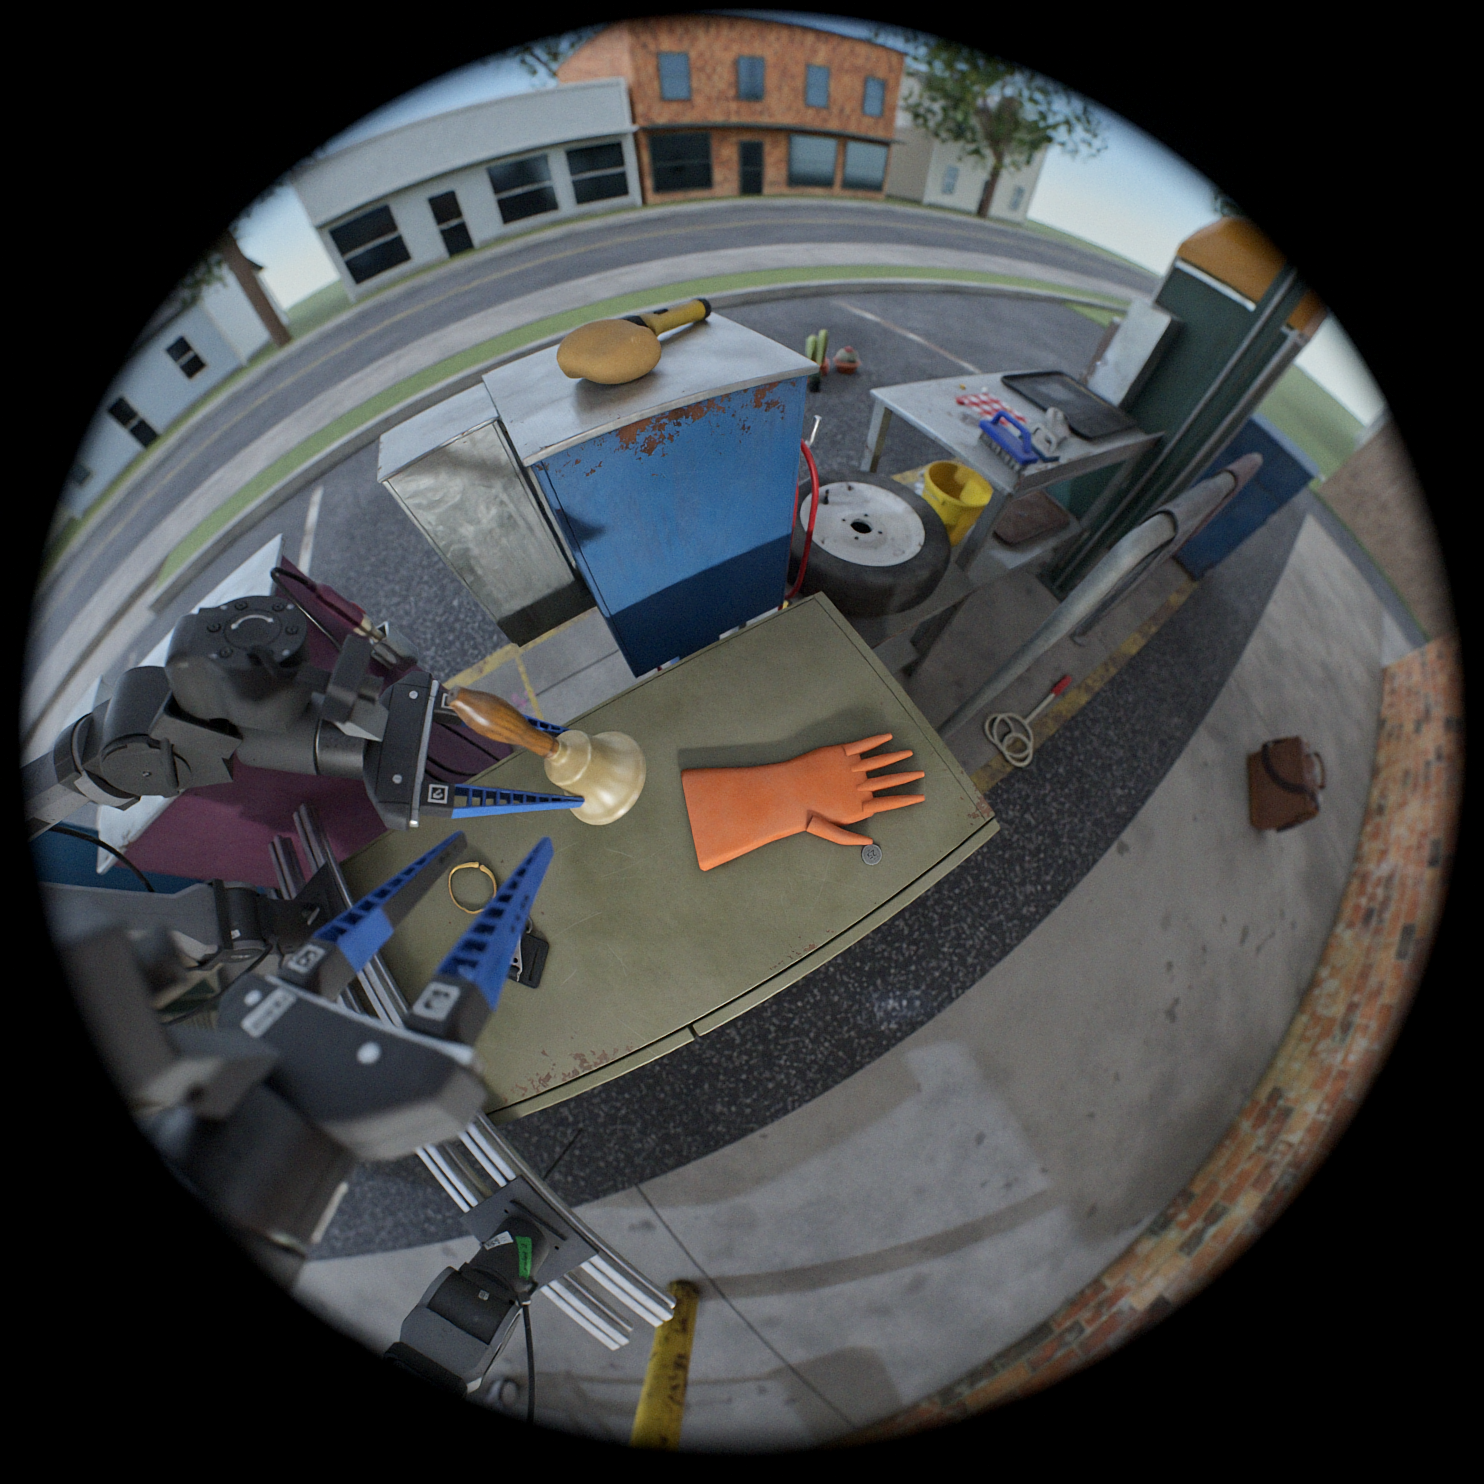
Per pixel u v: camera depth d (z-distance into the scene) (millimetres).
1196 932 1108
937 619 1218
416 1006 100
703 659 564
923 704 1478
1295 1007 902
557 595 721
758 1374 585
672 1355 483
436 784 235
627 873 464
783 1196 891
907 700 539
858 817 475
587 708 1489
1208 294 597
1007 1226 781
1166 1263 504
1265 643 1635
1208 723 1439
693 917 446
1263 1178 499
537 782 504
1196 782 1336
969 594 1045
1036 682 1511
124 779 102
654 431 413
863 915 443
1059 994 1088
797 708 536
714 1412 498
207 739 133
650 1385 390
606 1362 590
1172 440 884
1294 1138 515
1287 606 1777
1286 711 1458
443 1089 77
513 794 272
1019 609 1646
